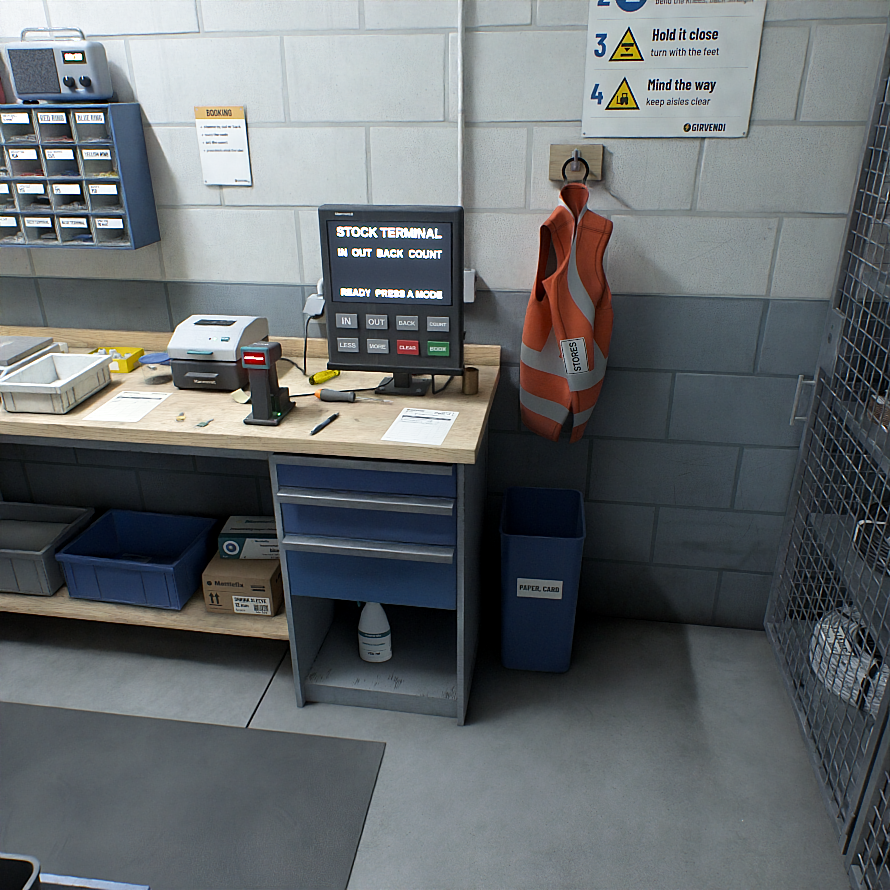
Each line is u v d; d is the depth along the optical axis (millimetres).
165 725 2222
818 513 2306
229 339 2117
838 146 1962
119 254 2405
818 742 1988
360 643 2352
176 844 1870
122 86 2191
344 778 2045
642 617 2650
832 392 2041
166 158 2255
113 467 2751
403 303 1951
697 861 1821
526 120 2055
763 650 2502
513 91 2031
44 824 1924
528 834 1892
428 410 2013
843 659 2169
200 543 2461
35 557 2388
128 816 1944
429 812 1952
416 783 2034
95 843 1874
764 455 2335
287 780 2041
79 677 2416
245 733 2192
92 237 2302
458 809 1959
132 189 2186
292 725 2224
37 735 2192
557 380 2253
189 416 1993
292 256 2318
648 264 2159
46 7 2136
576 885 1769
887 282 1896
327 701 2300
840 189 2002
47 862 1829
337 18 2028
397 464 1852
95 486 2798
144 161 2238
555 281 2057
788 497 2379
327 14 2028
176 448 1988
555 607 2302
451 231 1858
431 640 2455
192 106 2182
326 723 2230
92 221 2207
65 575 2414
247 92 2142
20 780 2049
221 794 2002
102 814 1950
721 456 2359
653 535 2512
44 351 2275
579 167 2063
